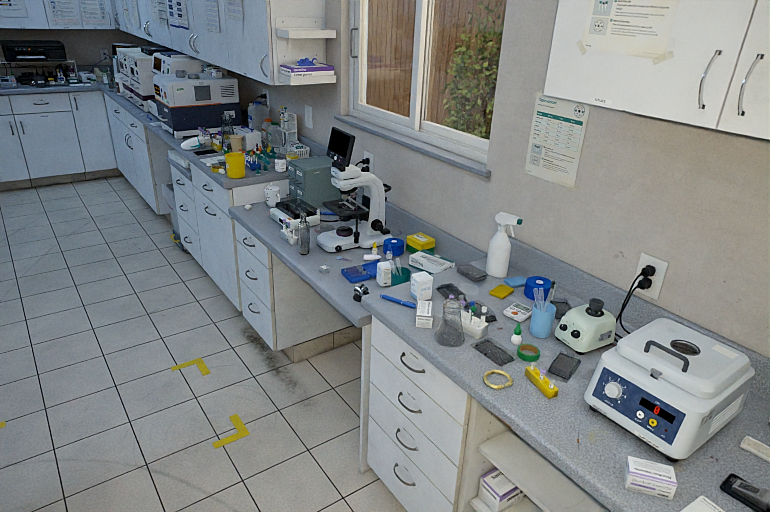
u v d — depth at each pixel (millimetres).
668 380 1264
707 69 1097
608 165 1713
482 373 1509
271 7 2685
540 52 1825
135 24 4756
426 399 1743
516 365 1547
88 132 5255
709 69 1100
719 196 1468
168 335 3163
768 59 1036
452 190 2342
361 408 2173
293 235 2475
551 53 1413
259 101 3581
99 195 5134
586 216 1820
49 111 5016
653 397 1246
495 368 1531
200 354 3014
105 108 5260
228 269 3201
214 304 3483
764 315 1445
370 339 2038
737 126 1102
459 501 1758
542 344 1645
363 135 2816
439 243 2463
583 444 1286
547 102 1843
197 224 3540
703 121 1151
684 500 1158
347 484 2265
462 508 1753
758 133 1075
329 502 2184
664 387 1250
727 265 1491
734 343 1512
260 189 2980
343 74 2866
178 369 2892
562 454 1257
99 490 2203
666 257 1626
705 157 1475
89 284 3654
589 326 1582
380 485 2267
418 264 2301
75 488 2208
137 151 4550
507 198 2091
